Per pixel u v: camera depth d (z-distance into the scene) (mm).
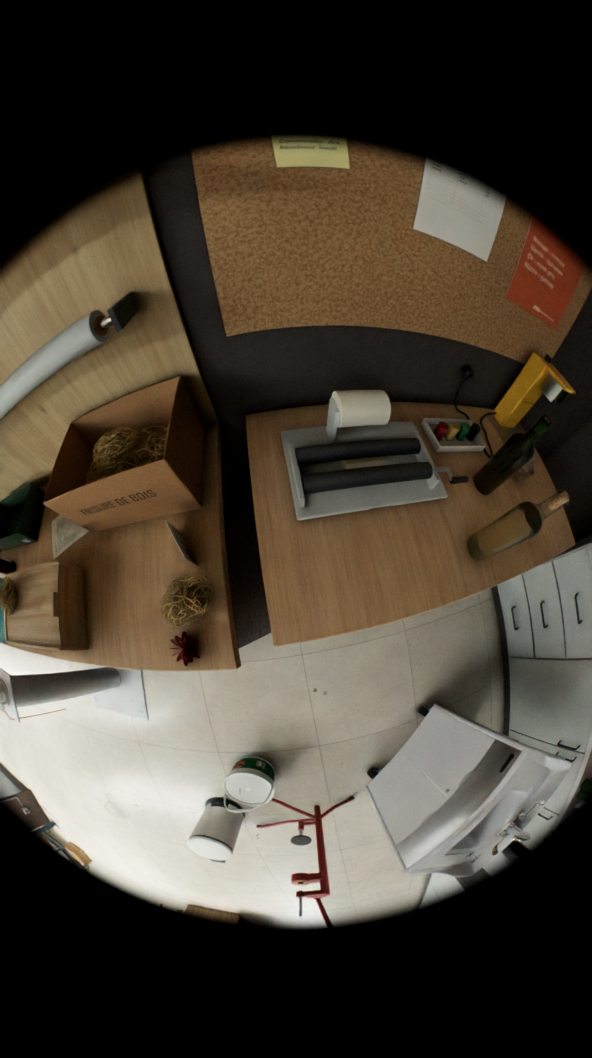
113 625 468
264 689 1189
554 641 691
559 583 707
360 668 1217
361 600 486
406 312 380
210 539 537
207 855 403
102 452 445
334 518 547
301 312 387
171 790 880
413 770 695
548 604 774
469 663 1169
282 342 465
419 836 298
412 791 571
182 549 472
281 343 467
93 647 446
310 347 488
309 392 631
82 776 773
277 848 682
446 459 601
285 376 566
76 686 775
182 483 453
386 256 245
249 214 152
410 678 1176
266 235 203
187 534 542
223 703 1156
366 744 1043
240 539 774
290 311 382
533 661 819
